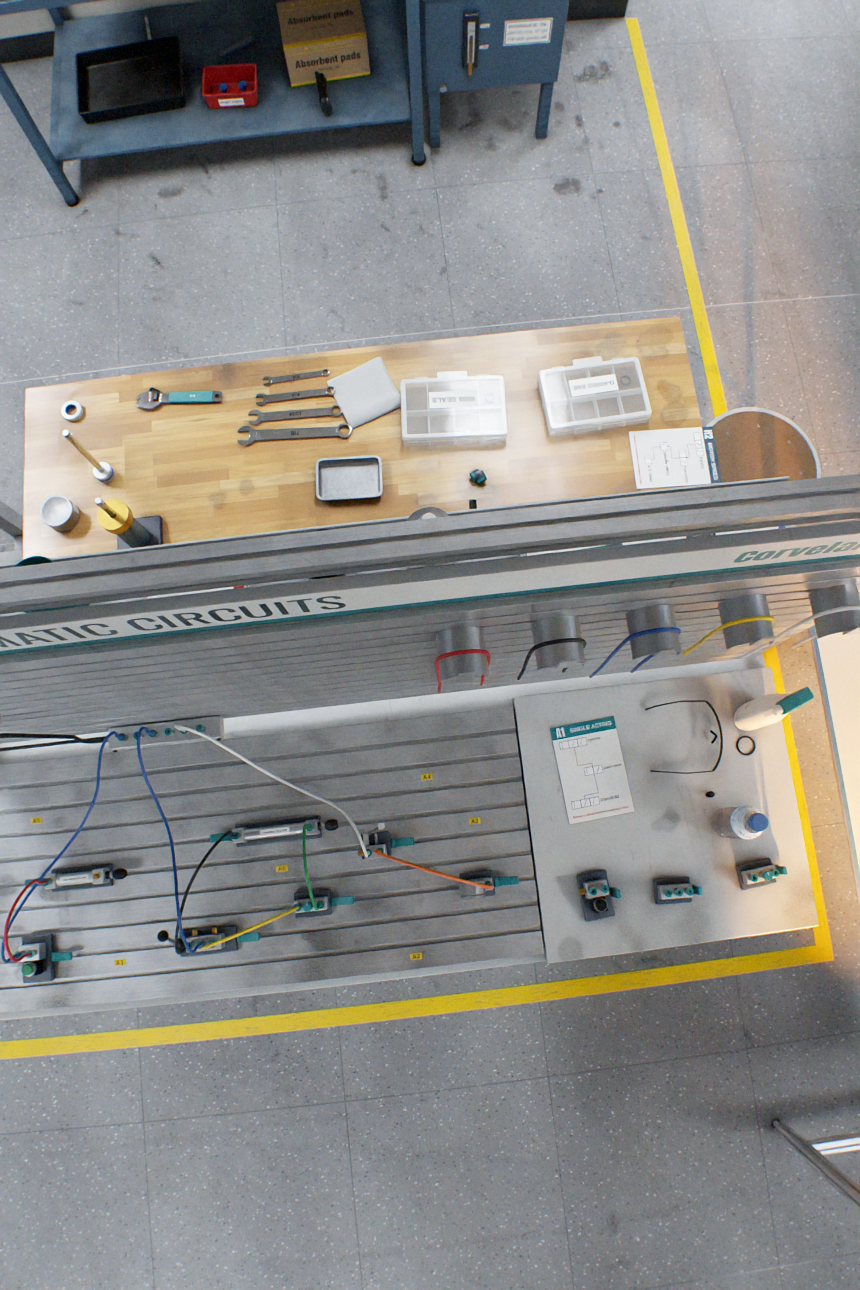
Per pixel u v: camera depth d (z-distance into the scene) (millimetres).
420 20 2649
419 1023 2378
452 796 1670
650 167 3005
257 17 2941
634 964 2411
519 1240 2251
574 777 1676
